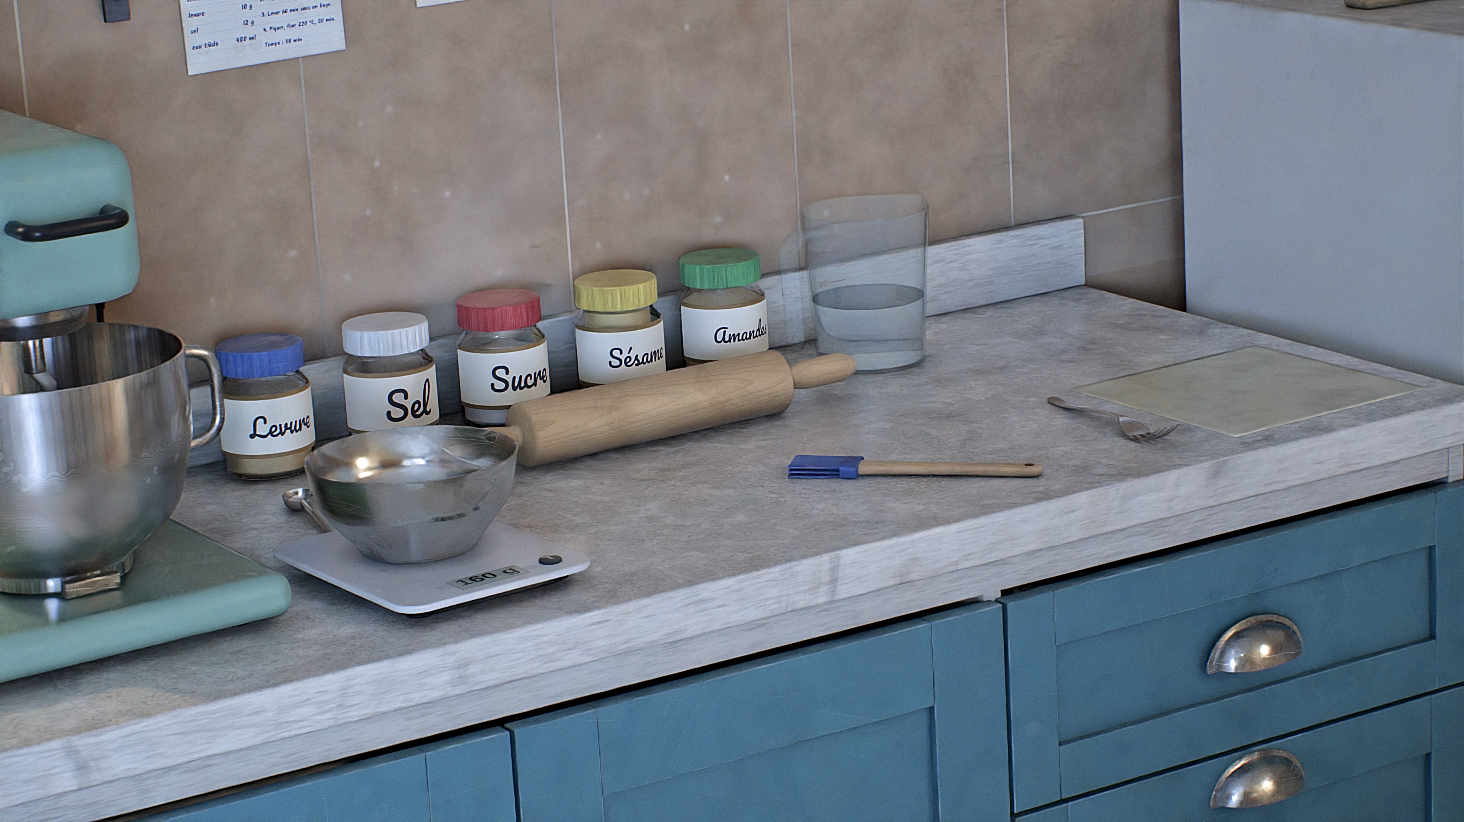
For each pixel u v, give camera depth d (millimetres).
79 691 2443
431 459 2730
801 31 3269
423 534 2599
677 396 2986
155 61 2933
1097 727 2873
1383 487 3005
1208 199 3402
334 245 3055
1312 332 3304
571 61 3145
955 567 2724
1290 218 3301
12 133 2513
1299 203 3285
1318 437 2901
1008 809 2829
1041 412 3021
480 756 2553
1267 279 3347
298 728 2443
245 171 2996
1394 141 3156
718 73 3229
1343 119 3210
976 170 3407
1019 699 2813
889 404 3076
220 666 2479
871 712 2736
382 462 2724
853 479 2852
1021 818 2838
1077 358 3197
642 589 2597
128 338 2634
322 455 2684
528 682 2584
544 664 2541
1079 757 2858
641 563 2661
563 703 3256
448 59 3079
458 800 2550
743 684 2666
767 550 2675
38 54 2878
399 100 3061
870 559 2679
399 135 3068
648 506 2809
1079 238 3465
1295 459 2891
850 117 3317
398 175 3075
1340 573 2984
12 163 2429
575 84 3151
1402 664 3033
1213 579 2898
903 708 2752
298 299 3046
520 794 2578
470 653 2506
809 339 3317
